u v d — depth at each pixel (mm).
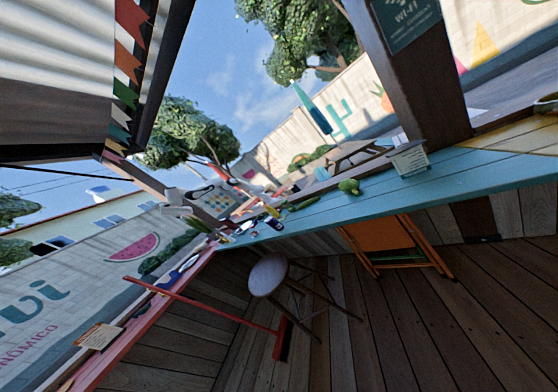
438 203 389
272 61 4894
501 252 769
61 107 947
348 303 965
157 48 919
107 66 899
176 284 950
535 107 409
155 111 1369
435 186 424
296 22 3721
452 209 750
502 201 666
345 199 663
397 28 405
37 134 1020
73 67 822
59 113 992
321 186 899
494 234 786
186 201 1561
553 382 455
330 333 878
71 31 712
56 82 841
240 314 1353
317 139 5116
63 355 2799
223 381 979
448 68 433
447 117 509
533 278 640
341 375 708
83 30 716
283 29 3962
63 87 870
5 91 766
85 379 577
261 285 728
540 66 2450
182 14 865
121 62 636
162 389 837
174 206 939
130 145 1485
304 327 823
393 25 403
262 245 1658
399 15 390
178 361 936
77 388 554
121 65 645
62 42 717
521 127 436
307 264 1488
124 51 602
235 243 1001
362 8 411
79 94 939
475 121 540
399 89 499
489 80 3308
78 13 676
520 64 3055
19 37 640
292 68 4967
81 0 643
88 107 1043
